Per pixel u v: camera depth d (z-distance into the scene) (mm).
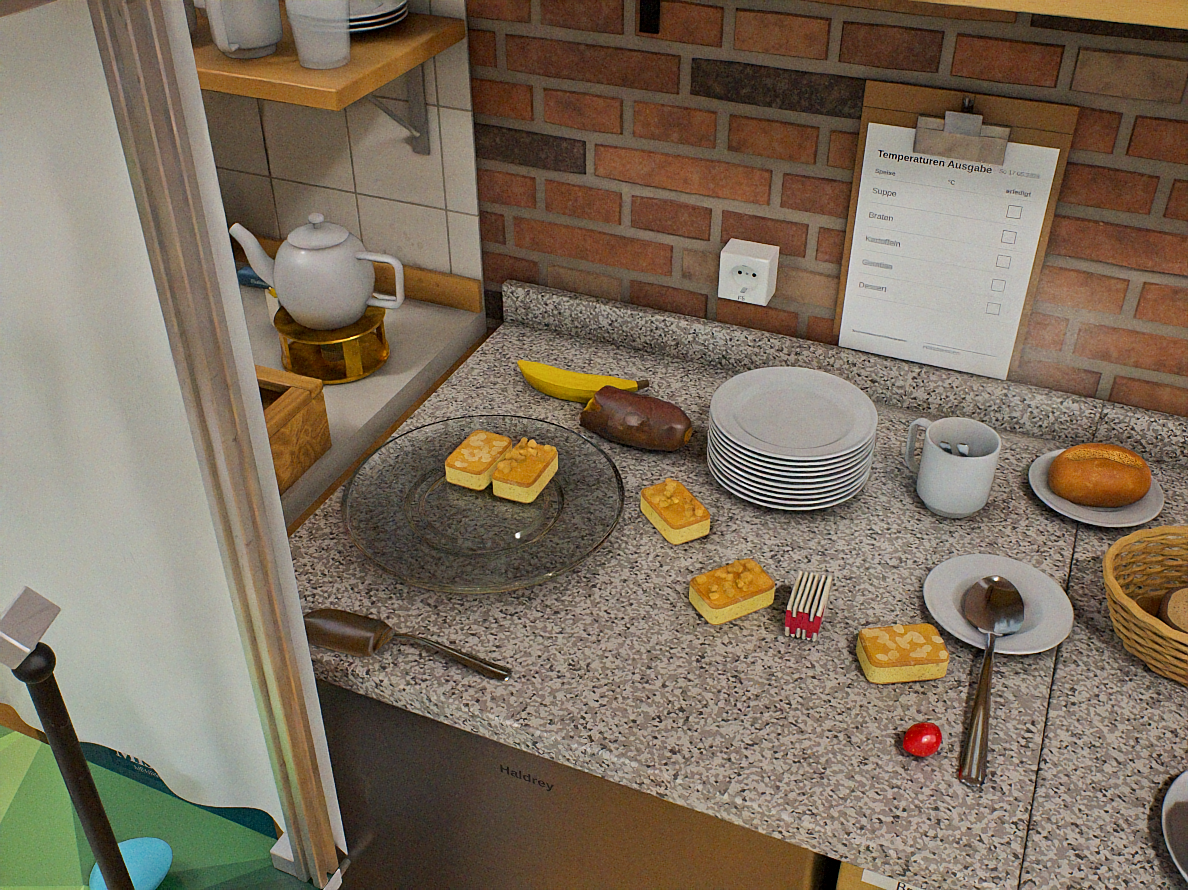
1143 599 1237
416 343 1679
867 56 1343
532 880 1313
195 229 779
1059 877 974
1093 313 1400
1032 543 1318
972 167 1350
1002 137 1314
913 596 1249
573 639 1200
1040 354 1454
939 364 1499
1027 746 1086
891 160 1384
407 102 1616
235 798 1241
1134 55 1233
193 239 784
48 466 1062
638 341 1652
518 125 1577
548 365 1560
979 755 1067
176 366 832
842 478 1334
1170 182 1289
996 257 1395
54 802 1255
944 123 1325
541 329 1710
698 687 1146
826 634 1204
